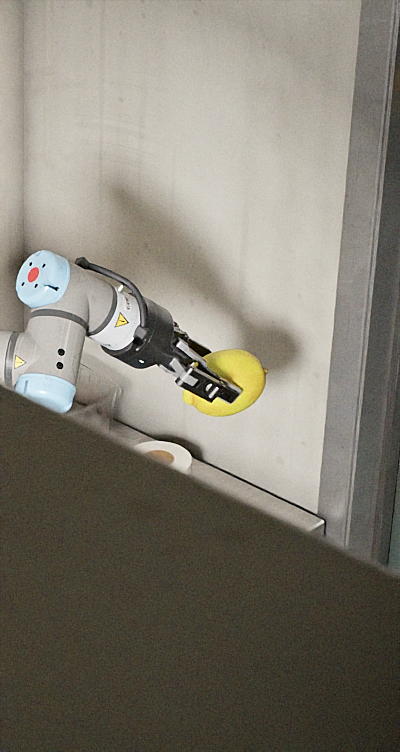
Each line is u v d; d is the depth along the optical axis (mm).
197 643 171
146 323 2325
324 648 171
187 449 2889
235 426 2805
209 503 189
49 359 2243
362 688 166
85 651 170
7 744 161
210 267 2725
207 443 2856
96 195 2824
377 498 2748
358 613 175
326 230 2563
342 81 2459
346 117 2475
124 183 2778
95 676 168
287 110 2534
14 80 2824
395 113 2436
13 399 204
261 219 2631
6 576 179
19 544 183
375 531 2773
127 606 176
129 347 2334
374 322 2578
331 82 2471
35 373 2240
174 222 2740
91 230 2857
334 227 2552
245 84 2565
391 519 2776
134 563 181
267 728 162
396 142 2461
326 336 2629
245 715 163
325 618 174
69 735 162
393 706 164
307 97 2505
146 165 2736
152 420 2917
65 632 173
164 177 2722
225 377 2427
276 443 2763
